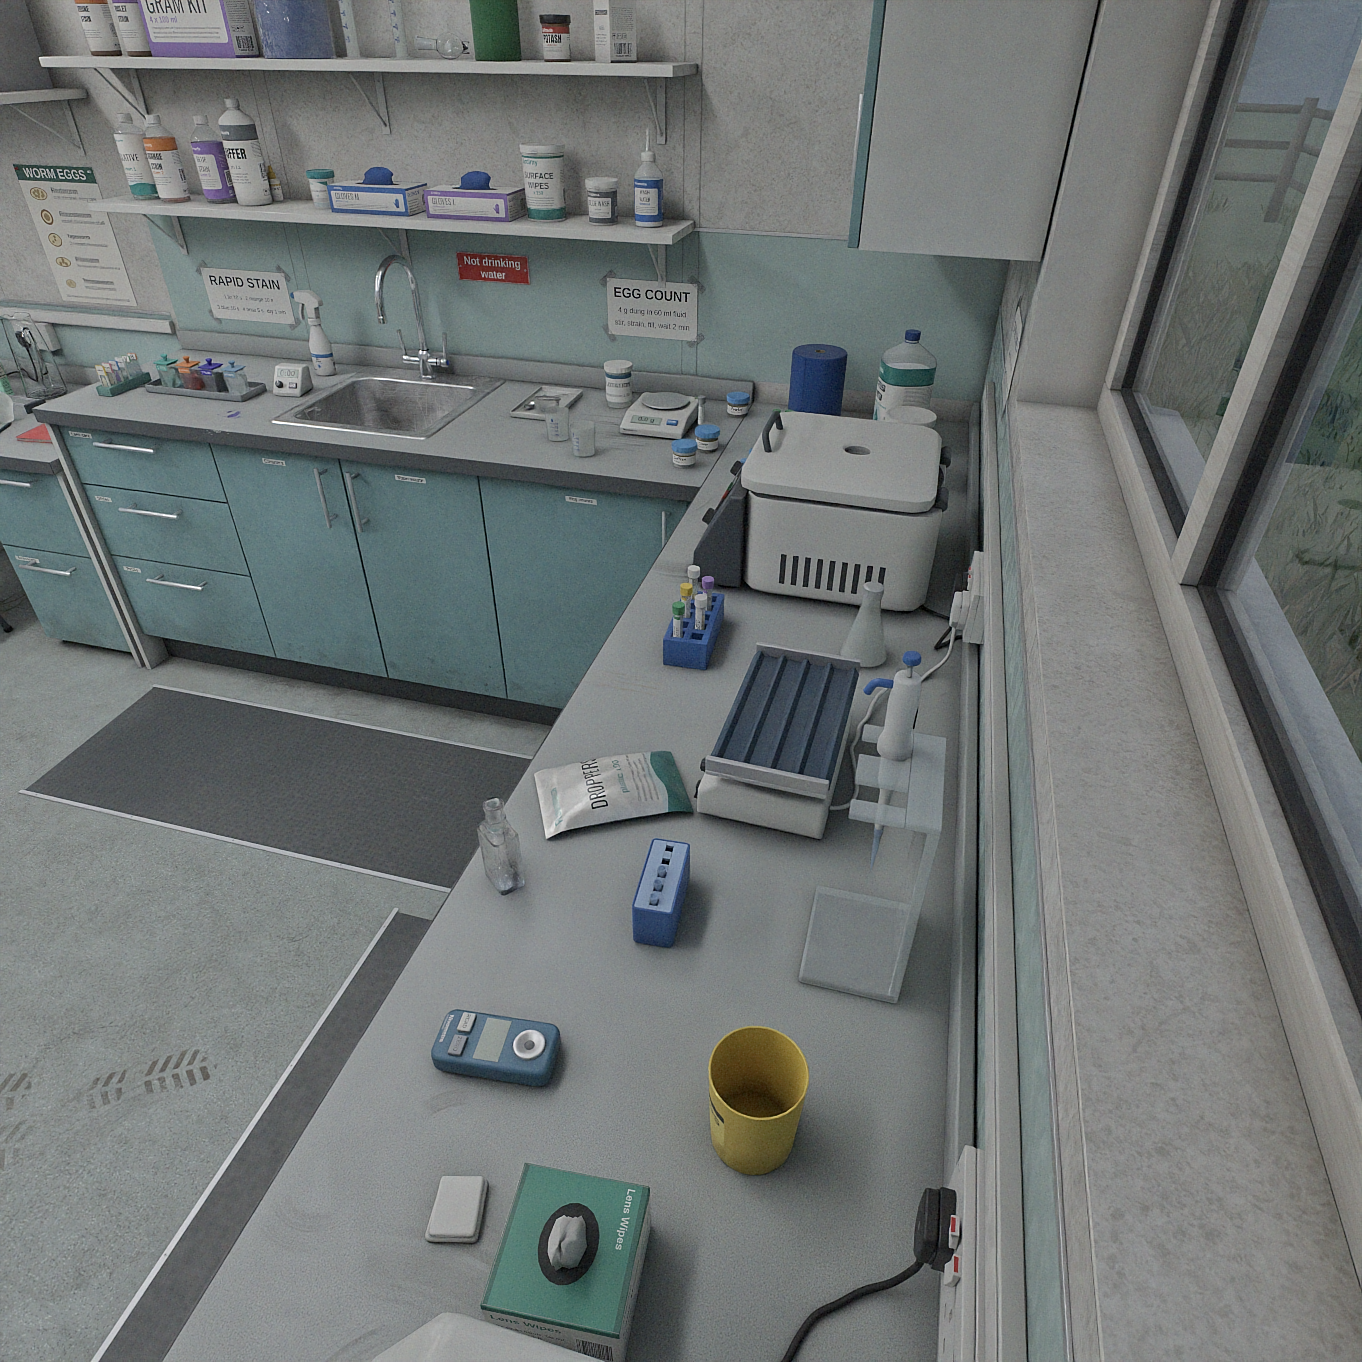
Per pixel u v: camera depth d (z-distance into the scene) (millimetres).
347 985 2028
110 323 2960
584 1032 949
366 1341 722
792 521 1565
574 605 2421
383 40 2277
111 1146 1733
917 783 1268
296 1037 1926
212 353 2904
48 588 2953
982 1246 621
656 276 2434
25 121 2654
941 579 1740
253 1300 745
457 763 2645
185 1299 1522
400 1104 883
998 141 1381
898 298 2306
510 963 1018
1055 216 1388
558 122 2280
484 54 2083
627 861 1144
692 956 1028
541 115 2281
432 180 2445
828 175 2190
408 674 2738
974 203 1436
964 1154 674
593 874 1126
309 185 2541
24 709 2839
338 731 2760
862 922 1069
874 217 1485
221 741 2716
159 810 2475
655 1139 858
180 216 2698
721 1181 827
